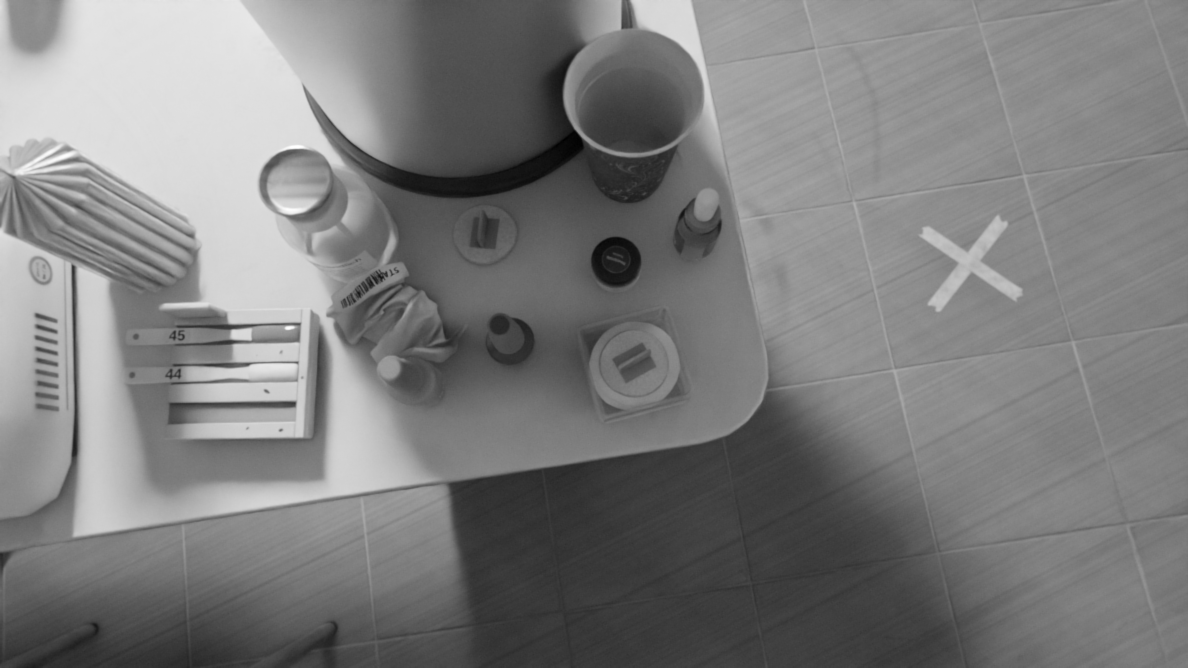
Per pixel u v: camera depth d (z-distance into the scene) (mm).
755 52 1382
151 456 509
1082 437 1229
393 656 1201
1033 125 1336
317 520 1247
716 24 1396
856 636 1183
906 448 1236
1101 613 1176
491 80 411
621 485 1241
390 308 519
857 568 1203
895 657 1175
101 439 513
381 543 1236
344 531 1242
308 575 1230
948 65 1364
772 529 1218
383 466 503
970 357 1263
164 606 1229
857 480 1229
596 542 1224
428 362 483
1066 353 1257
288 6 347
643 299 519
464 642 1202
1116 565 1189
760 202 1326
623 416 504
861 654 1177
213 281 532
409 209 537
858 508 1220
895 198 1319
